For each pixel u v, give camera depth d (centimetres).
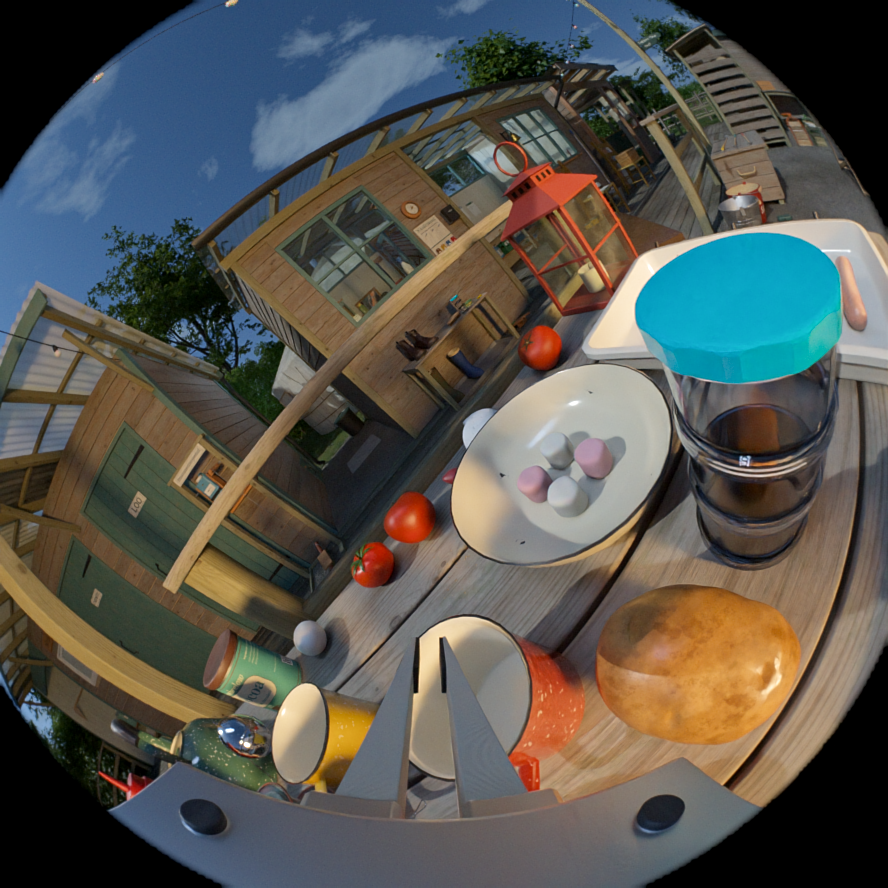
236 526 189.2
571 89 280.8
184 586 194.3
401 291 52.3
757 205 76.4
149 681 34.4
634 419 22.2
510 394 43.8
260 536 219.1
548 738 9.4
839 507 6.8
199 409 222.8
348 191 203.9
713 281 6.3
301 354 361.7
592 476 22.6
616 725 10.1
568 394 28.9
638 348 23.7
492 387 68.7
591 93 369.8
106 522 158.9
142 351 183.2
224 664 24.3
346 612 35.2
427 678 15.2
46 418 109.7
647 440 20.1
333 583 59.9
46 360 91.8
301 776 12.6
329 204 200.4
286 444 410.2
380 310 51.4
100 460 153.7
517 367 70.9
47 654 100.9
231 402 346.0
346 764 12.7
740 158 81.8
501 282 276.8
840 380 8.8
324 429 641.8
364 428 428.7
